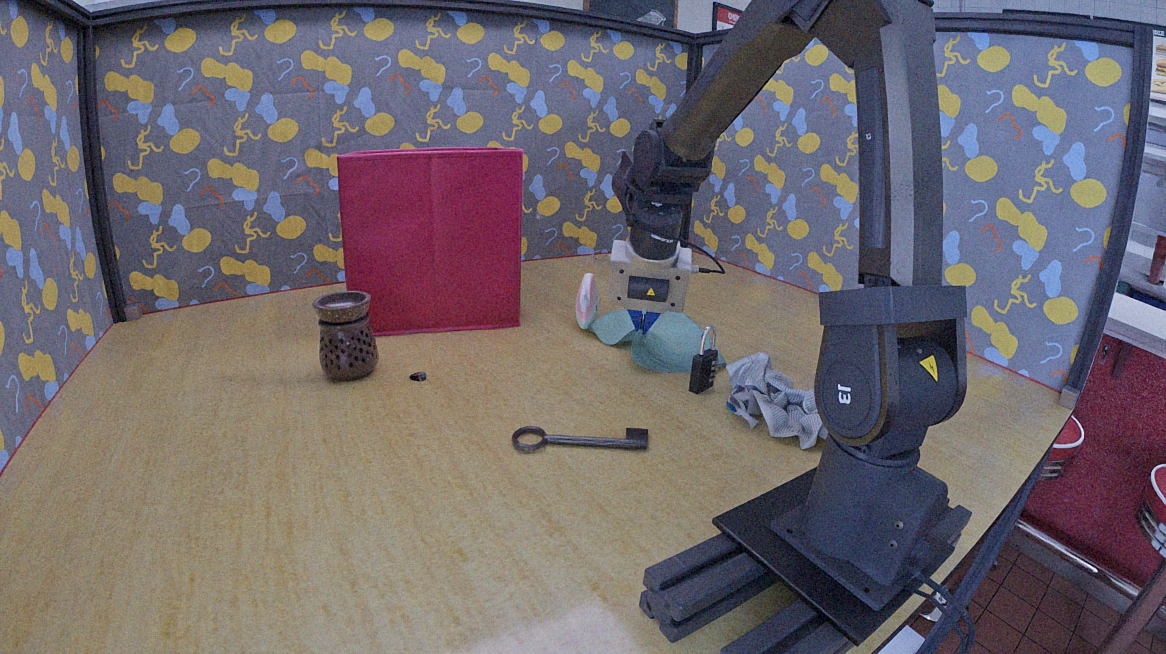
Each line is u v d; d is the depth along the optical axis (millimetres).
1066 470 894
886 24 244
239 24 757
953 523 346
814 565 311
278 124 870
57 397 533
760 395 551
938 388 263
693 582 309
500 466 488
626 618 328
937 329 281
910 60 230
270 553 356
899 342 277
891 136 242
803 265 1116
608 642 309
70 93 591
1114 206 524
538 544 393
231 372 642
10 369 422
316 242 994
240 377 630
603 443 519
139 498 387
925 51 232
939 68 732
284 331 789
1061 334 640
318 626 300
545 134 1157
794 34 326
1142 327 892
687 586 306
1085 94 519
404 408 581
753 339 821
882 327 249
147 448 460
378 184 689
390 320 777
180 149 789
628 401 617
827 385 292
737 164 1230
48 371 523
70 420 487
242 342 741
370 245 721
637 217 577
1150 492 694
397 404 589
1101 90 493
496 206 753
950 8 2731
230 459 462
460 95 1028
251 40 781
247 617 296
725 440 541
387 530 396
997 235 716
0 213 409
